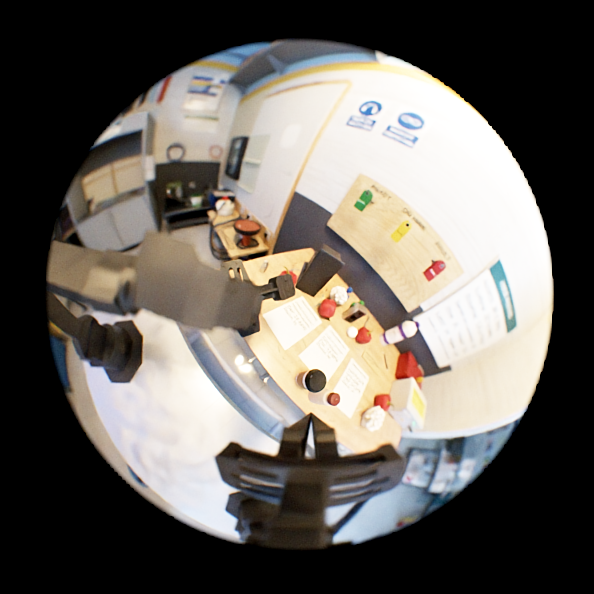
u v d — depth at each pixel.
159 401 0.118
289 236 0.955
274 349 0.362
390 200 0.379
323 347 0.435
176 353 0.216
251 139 0.617
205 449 0.104
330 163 0.471
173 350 0.215
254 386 0.885
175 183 0.881
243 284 0.104
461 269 0.248
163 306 0.053
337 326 0.529
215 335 0.988
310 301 0.547
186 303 0.066
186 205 1.283
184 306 0.065
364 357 0.481
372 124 0.193
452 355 0.332
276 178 0.704
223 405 0.205
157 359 0.174
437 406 0.263
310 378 0.253
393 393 0.389
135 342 0.146
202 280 0.074
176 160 0.640
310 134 0.374
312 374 0.261
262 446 0.169
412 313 0.512
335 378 0.379
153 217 0.797
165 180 0.780
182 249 0.061
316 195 0.641
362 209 0.423
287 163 0.582
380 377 0.454
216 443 0.130
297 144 0.458
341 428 0.263
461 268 0.247
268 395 0.882
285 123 0.383
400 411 0.281
